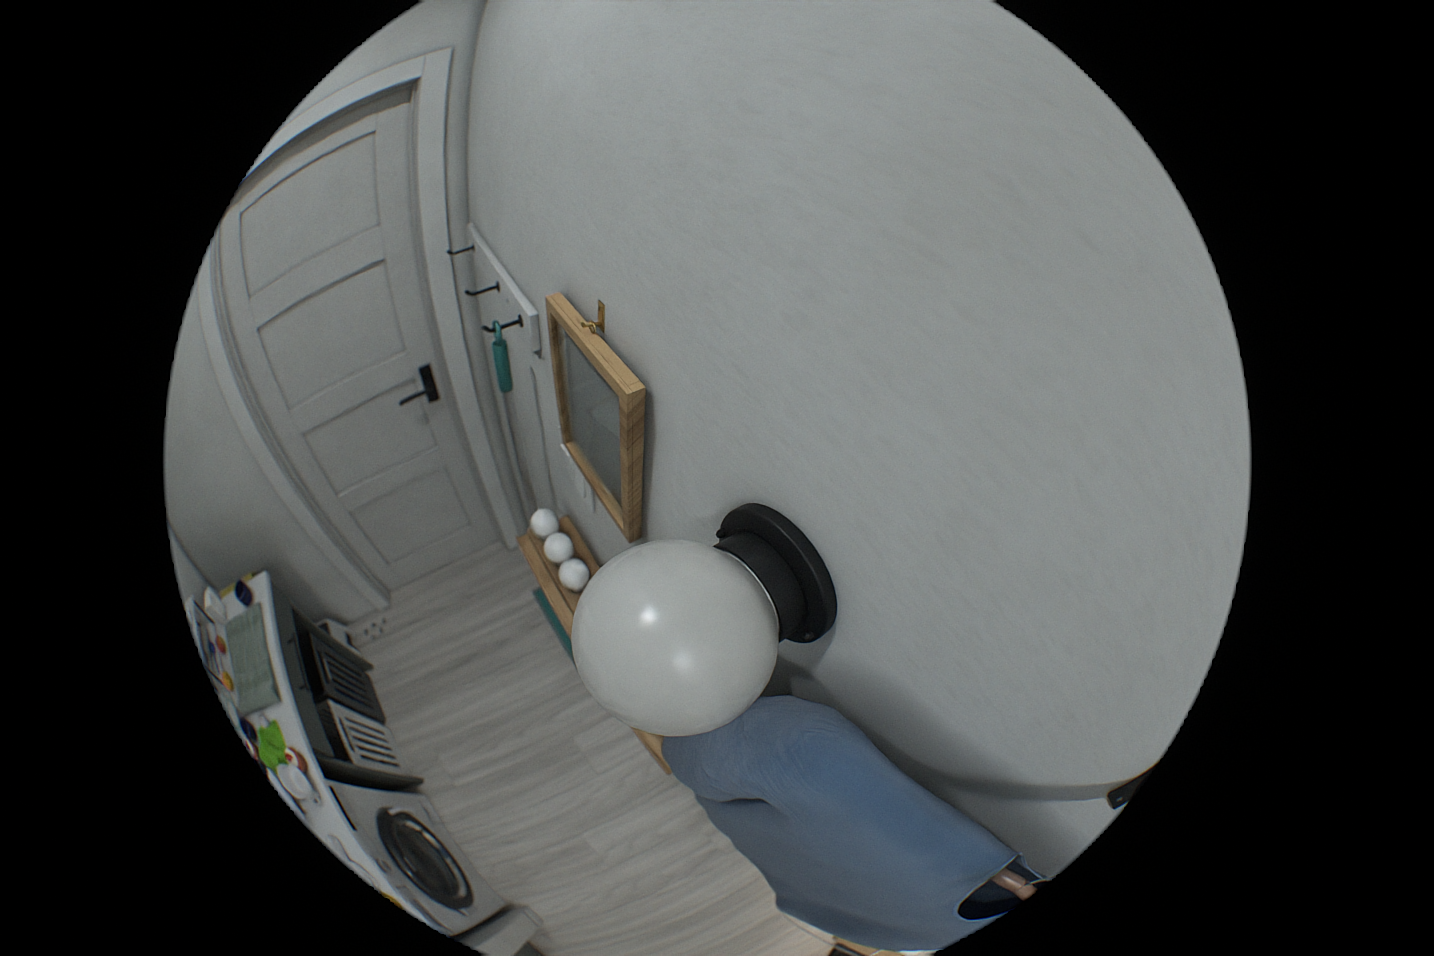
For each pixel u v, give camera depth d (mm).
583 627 272
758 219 234
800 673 403
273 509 943
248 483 808
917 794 204
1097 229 92
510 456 1561
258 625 663
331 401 1004
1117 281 95
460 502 1704
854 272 200
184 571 470
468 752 1339
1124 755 107
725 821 461
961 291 159
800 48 146
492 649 1673
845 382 235
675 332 352
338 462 1158
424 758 1252
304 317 783
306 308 772
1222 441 63
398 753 1190
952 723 247
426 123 623
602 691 258
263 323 667
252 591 723
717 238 268
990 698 212
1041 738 176
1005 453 170
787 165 198
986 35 70
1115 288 97
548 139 402
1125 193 70
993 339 155
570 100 331
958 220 143
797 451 291
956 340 171
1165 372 88
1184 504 89
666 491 487
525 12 314
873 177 165
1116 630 129
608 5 214
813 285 225
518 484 1671
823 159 180
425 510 1593
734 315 287
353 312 907
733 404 328
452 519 1733
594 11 231
